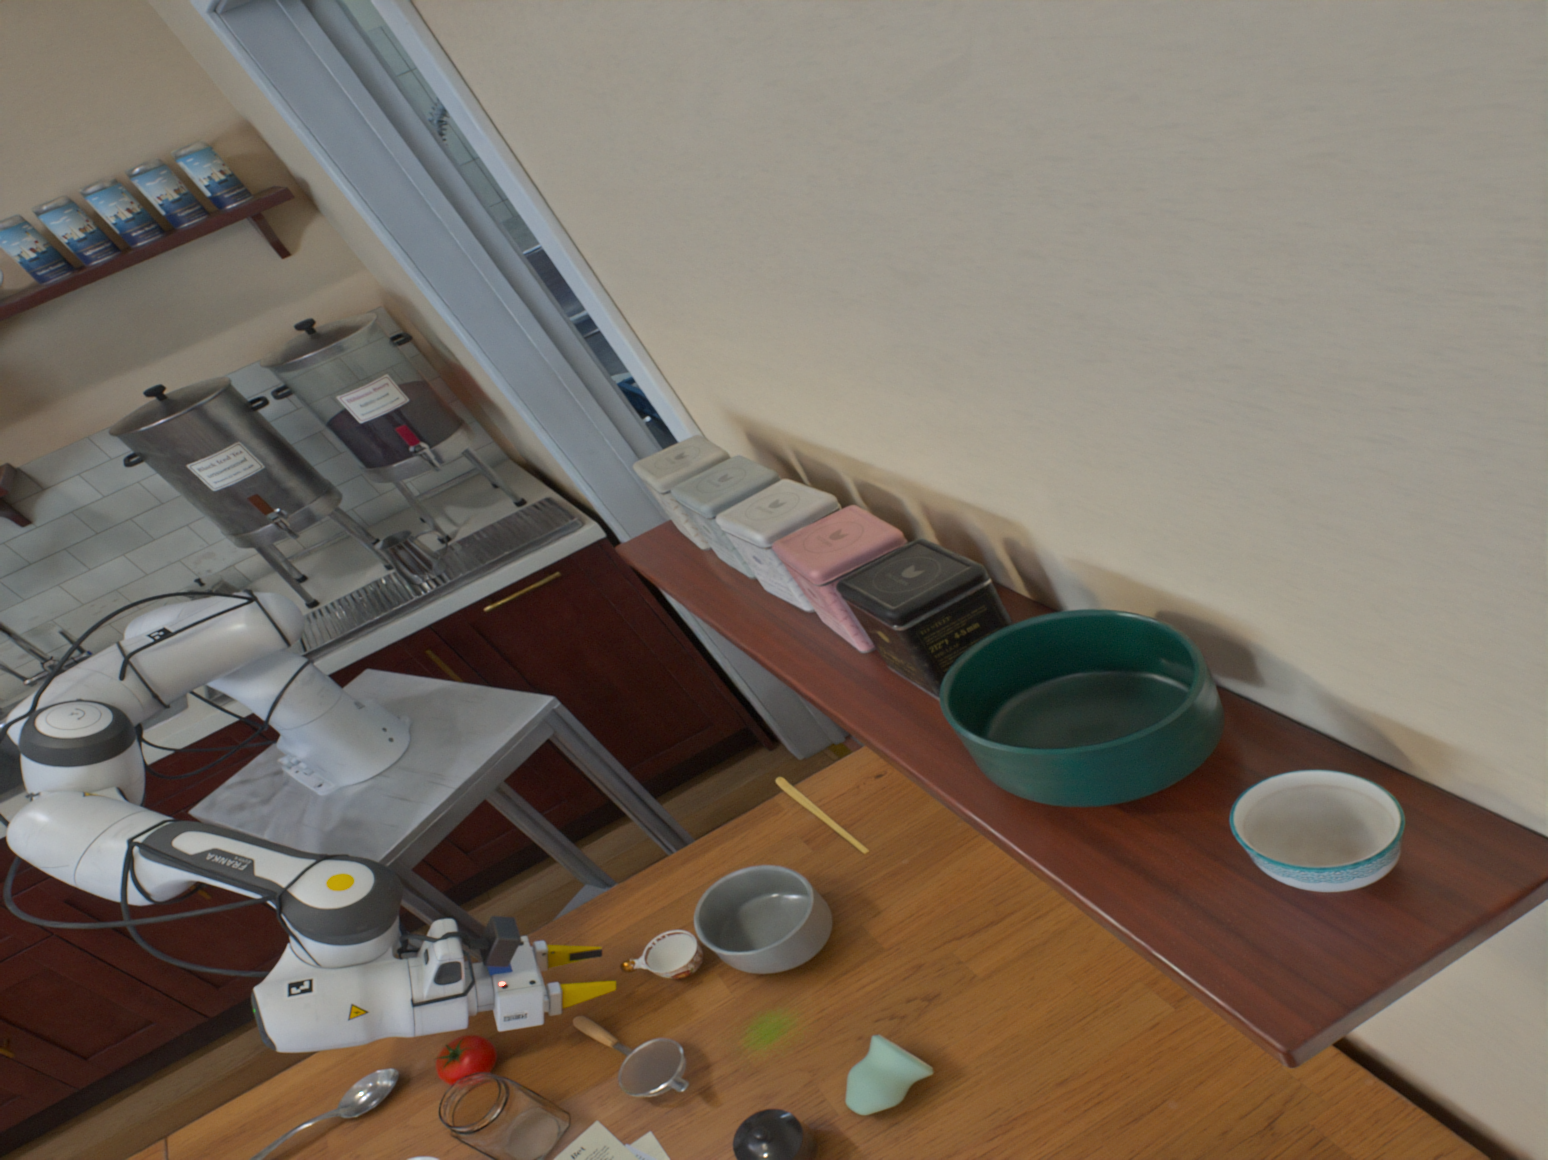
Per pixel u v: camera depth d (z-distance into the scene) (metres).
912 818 1.257
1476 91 0.272
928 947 1.102
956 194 0.477
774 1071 1.042
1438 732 0.487
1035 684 0.638
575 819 2.648
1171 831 0.548
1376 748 0.539
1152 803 0.567
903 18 0.421
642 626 2.469
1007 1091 0.949
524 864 2.724
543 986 1.106
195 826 1.118
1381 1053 0.877
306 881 1.051
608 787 1.789
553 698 1.674
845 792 1.331
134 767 1.252
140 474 2.449
